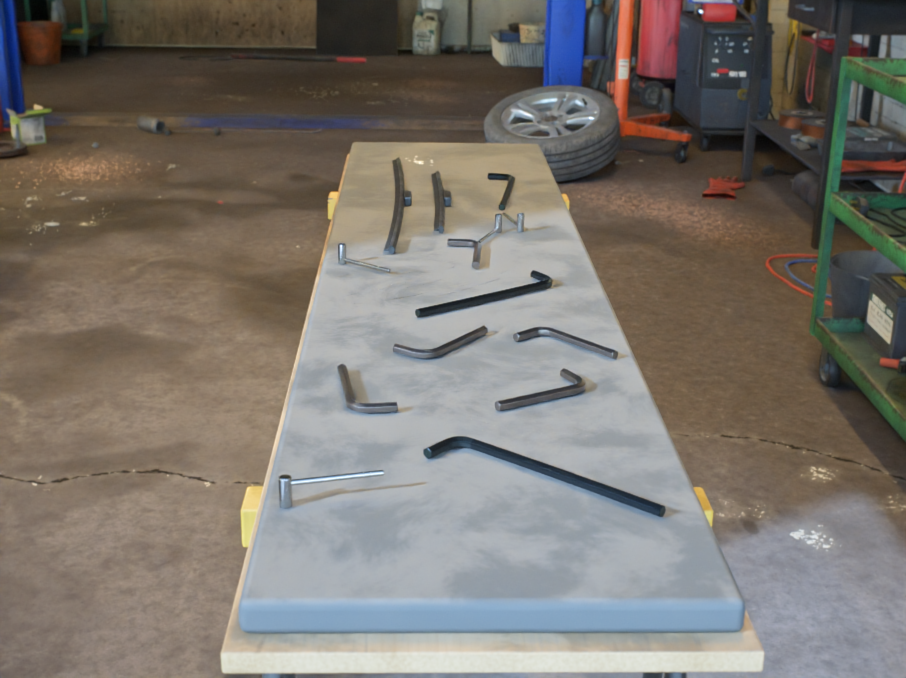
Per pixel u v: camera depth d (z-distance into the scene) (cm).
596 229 480.2
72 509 263.1
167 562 243.5
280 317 379.0
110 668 210.8
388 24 931.1
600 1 660.6
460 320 152.6
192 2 951.2
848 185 501.1
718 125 607.7
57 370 336.0
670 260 442.6
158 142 620.9
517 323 151.9
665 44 727.3
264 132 649.0
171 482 275.4
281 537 102.0
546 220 197.9
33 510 262.4
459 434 121.4
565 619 94.1
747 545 253.4
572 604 93.9
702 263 439.8
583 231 477.1
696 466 287.2
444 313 155.0
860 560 248.5
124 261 430.8
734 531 258.8
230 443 294.8
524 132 554.1
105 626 222.5
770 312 390.9
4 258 431.8
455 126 666.8
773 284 418.2
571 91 575.5
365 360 139.5
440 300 159.7
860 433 306.0
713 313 389.1
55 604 228.9
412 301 159.1
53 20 920.6
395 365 138.2
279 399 319.9
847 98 314.9
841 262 359.2
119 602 229.9
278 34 961.1
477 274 170.4
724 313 389.3
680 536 103.2
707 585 96.1
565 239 187.7
